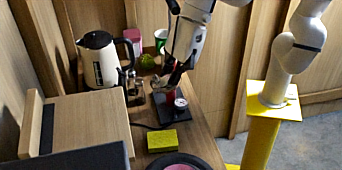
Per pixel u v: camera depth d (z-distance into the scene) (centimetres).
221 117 208.1
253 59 179.7
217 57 172.5
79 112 59.7
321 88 212.4
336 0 165.4
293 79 199.7
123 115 59.0
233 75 184.6
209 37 162.2
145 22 147.8
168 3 87.1
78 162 20.5
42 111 60.0
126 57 144.3
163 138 105.6
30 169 20.2
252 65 182.7
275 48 115.9
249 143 152.4
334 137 220.8
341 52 193.1
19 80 68.1
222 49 169.5
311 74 200.4
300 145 216.2
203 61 172.1
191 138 109.4
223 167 100.7
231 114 205.4
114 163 20.4
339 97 220.7
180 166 95.1
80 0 133.6
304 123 230.6
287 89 127.6
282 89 125.1
